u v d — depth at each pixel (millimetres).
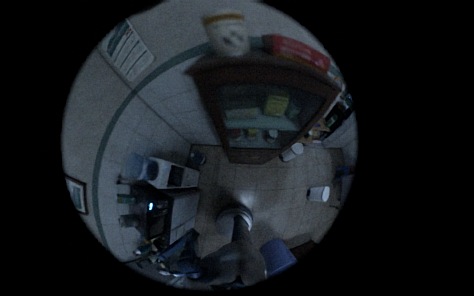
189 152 1845
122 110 525
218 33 98
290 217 616
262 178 1172
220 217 897
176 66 416
